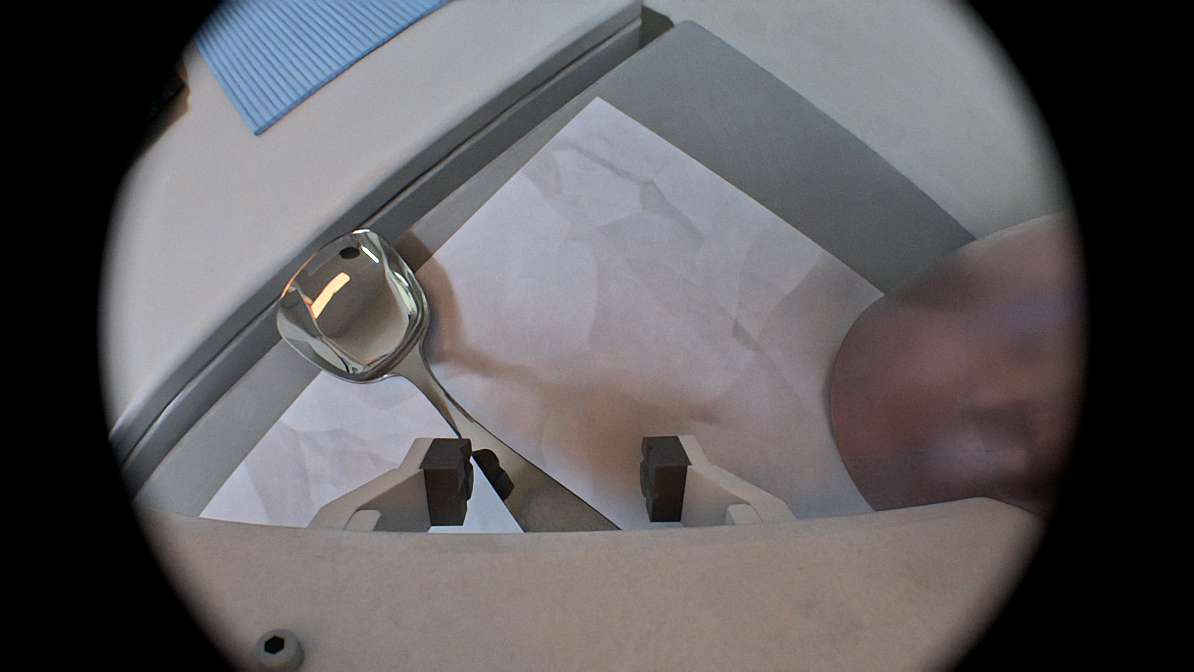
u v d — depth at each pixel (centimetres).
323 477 15.7
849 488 15.6
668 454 11.2
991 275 9.8
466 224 18.6
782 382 16.7
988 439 9.0
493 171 19.4
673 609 5.8
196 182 19.6
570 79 24.5
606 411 16.4
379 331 17.0
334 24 22.0
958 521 7.2
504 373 16.8
